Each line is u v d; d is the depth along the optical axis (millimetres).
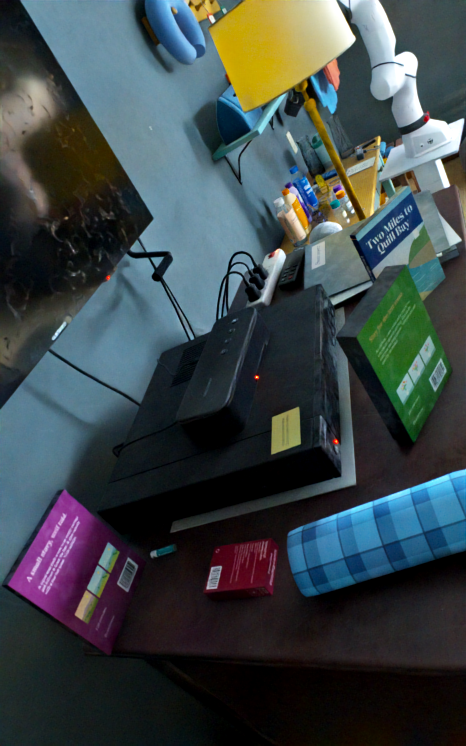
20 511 888
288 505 707
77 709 880
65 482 981
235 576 636
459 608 491
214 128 1975
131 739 954
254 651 572
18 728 791
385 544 523
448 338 787
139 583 750
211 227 1744
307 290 989
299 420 707
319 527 573
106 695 935
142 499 770
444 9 3200
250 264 1926
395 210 818
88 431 1061
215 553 683
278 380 810
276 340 909
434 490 528
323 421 690
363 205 2022
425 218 1037
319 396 723
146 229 1422
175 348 1123
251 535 703
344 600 560
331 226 1236
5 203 915
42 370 1005
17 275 904
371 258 816
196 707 1112
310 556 554
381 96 2052
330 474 679
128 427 1162
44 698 837
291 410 733
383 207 810
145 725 989
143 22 1708
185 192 1658
